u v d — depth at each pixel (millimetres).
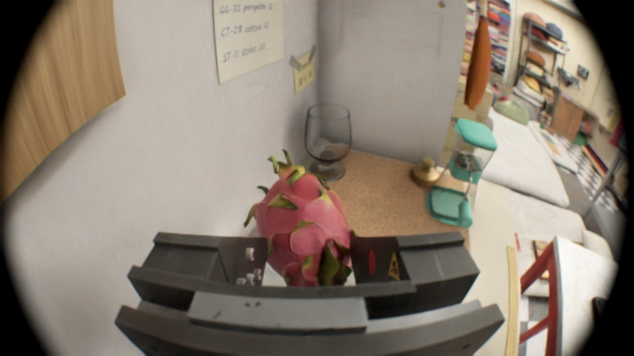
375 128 540
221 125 281
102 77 98
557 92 2405
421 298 63
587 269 218
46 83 58
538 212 1285
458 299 66
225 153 303
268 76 342
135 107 163
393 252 76
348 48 450
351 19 408
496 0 2275
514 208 1341
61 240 106
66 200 111
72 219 118
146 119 178
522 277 403
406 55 412
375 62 448
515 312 251
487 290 299
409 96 463
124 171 168
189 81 213
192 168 253
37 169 80
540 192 1470
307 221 157
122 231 174
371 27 404
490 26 2500
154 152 198
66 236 111
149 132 186
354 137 576
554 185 1512
